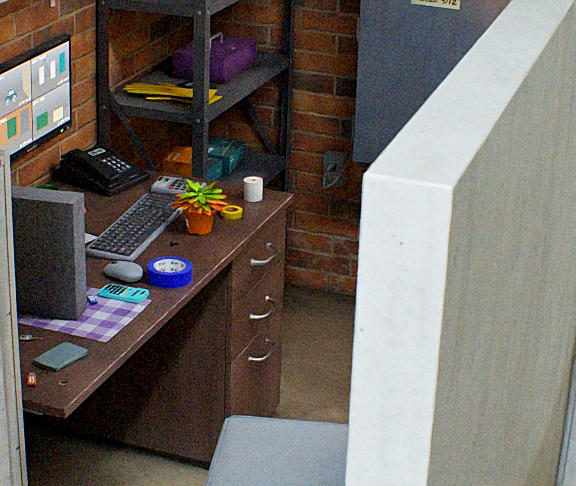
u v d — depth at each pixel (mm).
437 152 715
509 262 910
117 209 4026
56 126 4033
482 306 825
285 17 4948
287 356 4827
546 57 941
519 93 841
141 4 4256
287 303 5214
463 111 780
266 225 3998
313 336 4973
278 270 4228
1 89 3704
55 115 4016
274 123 5148
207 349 3983
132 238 3782
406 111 4661
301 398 4561
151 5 4245
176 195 3860
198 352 3998
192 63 4647
